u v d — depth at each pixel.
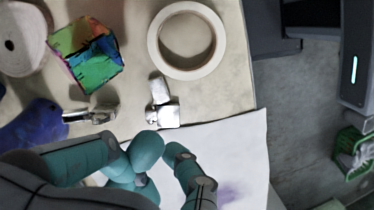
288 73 1.254
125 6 0.234
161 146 0.109
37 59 0.227
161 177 0.335
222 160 0.336
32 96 0.261
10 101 0.259
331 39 0.607
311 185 1.729
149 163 0.108
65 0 0.220
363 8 0.214
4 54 0.217
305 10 0.689
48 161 0.052
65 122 0.237
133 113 0.289
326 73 1.285
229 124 0.309
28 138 0.198
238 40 0.265
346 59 0.275
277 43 0.914
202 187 0.095
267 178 0.372
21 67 0.227
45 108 0.249
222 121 0.307
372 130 1.230
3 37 0.208
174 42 0.258
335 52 1.231
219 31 0.235
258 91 1.280
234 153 0.333
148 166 0.109
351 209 1.950
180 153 0.137
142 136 0.107
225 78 0.283
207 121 0.306
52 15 0.225
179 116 0.283
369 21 0.210
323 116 1.423
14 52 0.218
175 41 0.257
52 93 0.264
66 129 0.278
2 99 0.256
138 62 0.262
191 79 0.254
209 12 0.226
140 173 0.110
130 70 0.265
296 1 0.727
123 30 0.245
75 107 0.276
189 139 0.310
